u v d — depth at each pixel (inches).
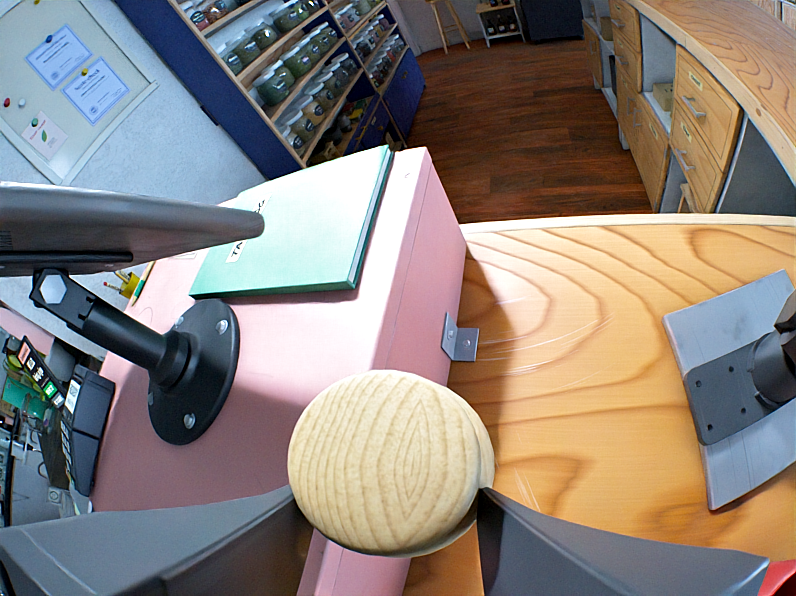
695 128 22.79
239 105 42.34
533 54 96.37
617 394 9.67
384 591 7.64
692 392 7.70
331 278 8.92
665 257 11.03
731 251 9.50
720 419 6.74
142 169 35.53
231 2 43.28
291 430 7.50
